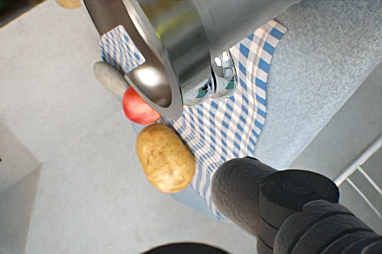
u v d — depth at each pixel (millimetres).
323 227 98
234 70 291
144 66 192
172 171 520
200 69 146
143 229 1016
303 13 199
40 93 814
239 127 362
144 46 195
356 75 199
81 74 865
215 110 382
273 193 115
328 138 1144
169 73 134
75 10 692
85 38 776
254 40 252
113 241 1000
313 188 116
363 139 1150
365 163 1122
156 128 544
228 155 427
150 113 501
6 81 710
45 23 666
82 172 1063
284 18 214
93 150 1089
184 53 136
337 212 104
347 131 1157
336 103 231
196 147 524
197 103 309
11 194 1027
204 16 140
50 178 1051
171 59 134
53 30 694
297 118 268
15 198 1023
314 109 245
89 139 1100
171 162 521
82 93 929
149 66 193
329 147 1134
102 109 1059
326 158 1120
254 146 357
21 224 999
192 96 298
